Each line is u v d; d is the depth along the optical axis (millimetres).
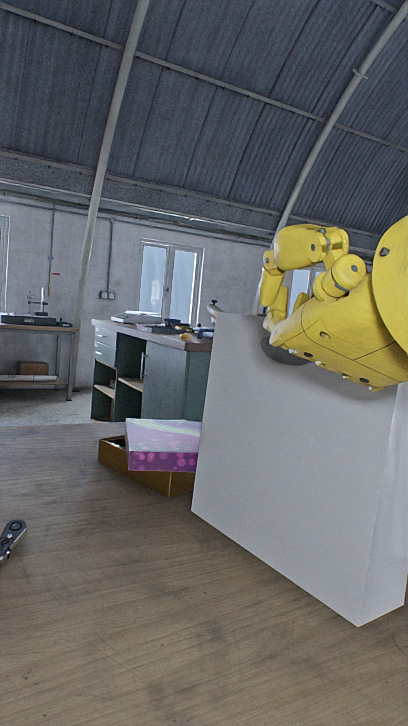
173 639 454
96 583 531
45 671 402
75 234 5728
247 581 562
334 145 6050
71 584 524
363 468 501
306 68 5189
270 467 607
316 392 554
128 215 5996
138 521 687
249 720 373
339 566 519
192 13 4466
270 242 7015
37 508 697
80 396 5573
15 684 386
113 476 848
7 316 4956
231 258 6799
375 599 518
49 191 5148
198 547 630
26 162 4838
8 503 704
